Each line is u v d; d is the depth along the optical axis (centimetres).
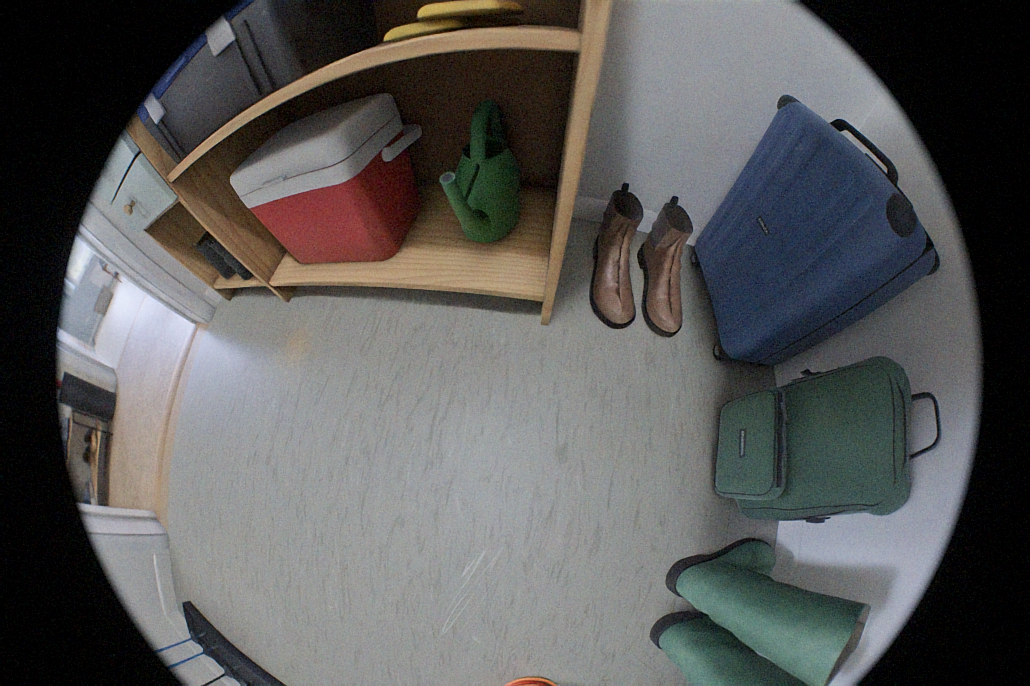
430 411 50.7
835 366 34.3
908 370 15.1
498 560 41.6
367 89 33.3
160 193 13.7
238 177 24.4
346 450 47.5
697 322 58.5
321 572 38.0
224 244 34.0
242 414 48.7
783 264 30.3
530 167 54.7
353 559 39.9
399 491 45.4
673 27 17.2
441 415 50.5
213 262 44.4
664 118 36.5
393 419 50.0
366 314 58.1
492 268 50.1
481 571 40.7
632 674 30.9
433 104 39.3
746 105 25.7
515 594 39.2
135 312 66.1
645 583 39.2
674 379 53.4
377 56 11.6
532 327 57.0
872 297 18.3
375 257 49.6
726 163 40.7
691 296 61.1
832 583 19.1
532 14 20.1
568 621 37.0
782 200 27.3
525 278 49.3
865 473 15.1
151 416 44.8
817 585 22.4
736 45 14.9
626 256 52.7
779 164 25.0
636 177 53.1
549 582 40.1
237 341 55.9
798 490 26.3
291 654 27.4
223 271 49.0
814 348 41.0
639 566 40.6
